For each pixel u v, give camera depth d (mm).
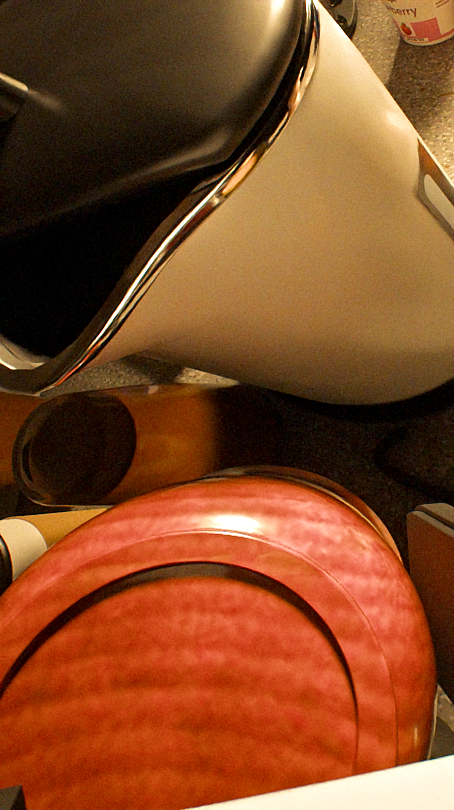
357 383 173
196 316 91
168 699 51
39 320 102
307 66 77
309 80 78
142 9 80
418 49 352
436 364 192
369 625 56
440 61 340
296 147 80
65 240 162
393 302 133
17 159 80
